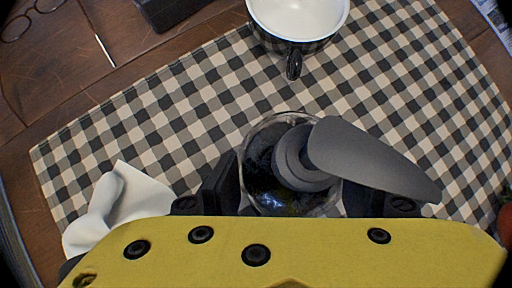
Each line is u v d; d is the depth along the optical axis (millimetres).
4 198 234
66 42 272
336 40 276
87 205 238
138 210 204
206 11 281
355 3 287
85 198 239
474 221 241
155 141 251
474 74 274
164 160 248
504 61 281
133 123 254
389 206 80
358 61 272
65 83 262
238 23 279
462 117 263
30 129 252
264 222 56
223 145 251
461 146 256
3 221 218
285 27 269
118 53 270
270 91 263
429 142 256
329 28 251
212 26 277
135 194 235
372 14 284
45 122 253
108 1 283
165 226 58
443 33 283
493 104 268
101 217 185
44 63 267
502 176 251
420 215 74
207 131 254
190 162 248
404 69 271
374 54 274
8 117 254
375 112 261
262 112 259
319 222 55
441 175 250
